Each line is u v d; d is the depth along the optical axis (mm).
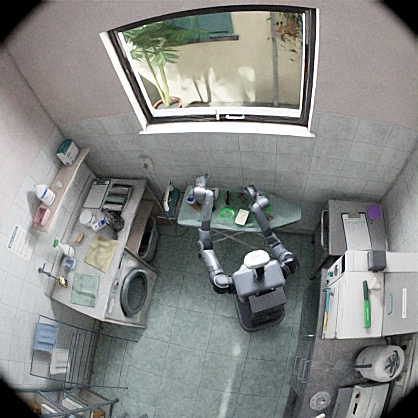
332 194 1835
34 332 1442
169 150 1772
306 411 1010
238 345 2096
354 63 858
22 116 1284
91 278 1720
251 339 2106
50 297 1703
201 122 1551
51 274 1651
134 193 2064
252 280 1344
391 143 1198
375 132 1178
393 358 811
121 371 2081
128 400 1890
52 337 1533
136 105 1460
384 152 1284
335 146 1386
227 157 1727
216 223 1832
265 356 1991
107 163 2065
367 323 882
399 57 706
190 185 2149
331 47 830
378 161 1371
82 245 1893
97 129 1665
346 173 1575
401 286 926
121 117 1525
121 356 2174
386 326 852
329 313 1206
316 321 1397
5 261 1249
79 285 1704
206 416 1734
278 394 1755
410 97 866
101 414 1627
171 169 1986
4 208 1247
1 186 1204
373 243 1523
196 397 1865
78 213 2076
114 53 1110
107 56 1079
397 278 954
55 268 1780
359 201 1673
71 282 1732
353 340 1188
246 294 1313
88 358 2108
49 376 1475
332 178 1665
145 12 831
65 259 1853
